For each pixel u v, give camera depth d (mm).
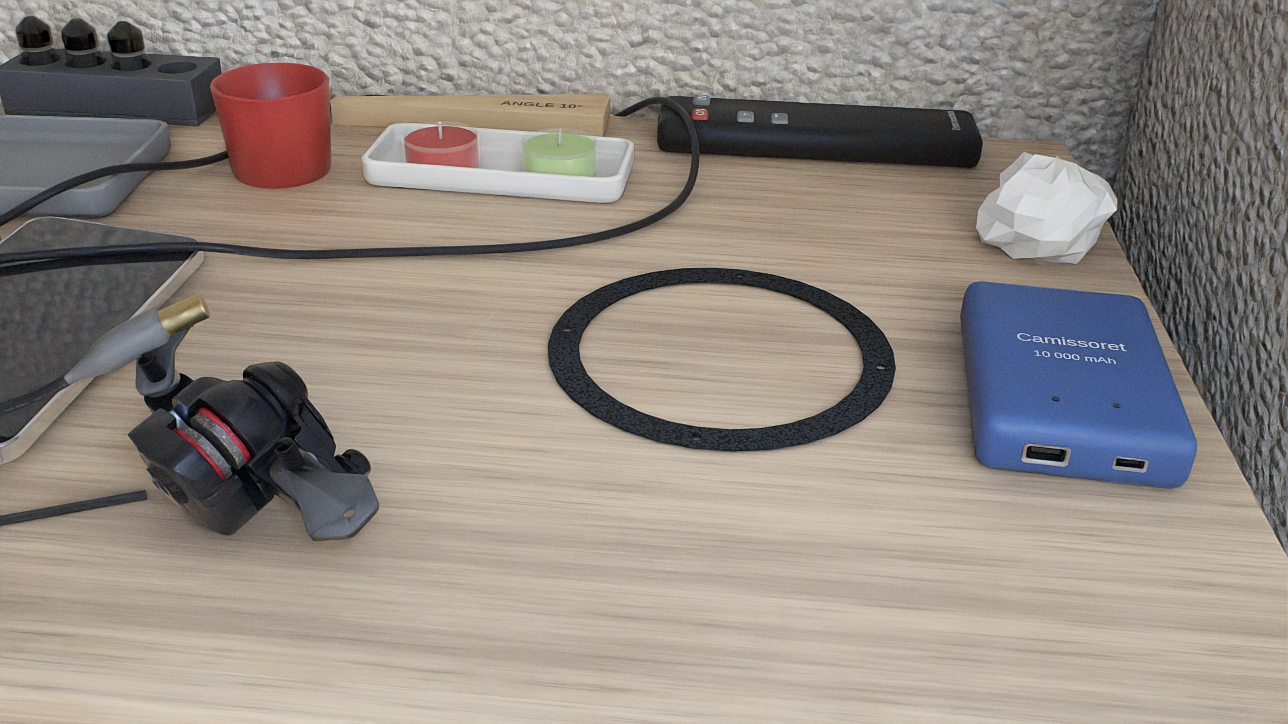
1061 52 681
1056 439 400
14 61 667
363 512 335
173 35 725
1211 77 576
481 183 589
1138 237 665
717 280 521
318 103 585
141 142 628
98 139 629
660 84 712
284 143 582
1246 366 514
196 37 724
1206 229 569
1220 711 323
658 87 713
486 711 317
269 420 365
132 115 662
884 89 701
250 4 710
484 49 711
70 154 614
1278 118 501
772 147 637
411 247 534
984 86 695
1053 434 399
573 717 316
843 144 633
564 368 458
